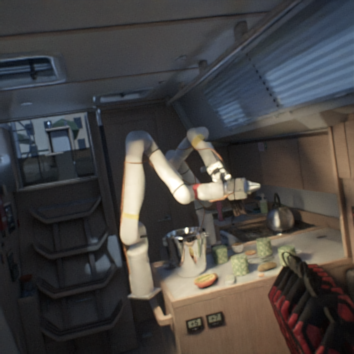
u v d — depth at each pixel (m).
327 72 1.436
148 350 3.136
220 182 1.606
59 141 5.118
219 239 3.035
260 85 1.953
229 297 1.712
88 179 3.686
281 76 1.733
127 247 3.620
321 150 2.286
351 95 1.414
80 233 3.508
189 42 1.663
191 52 1.850
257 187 1.565
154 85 2.617
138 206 1.741
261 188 3.637
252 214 3.283
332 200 2.579
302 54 1.507
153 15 1.260
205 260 2.013
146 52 1.714
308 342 1.367
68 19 1.174
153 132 3.627
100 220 3.591
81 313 3.157
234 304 1.718
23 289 3.212
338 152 1.770
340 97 1.477
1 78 1.886
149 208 3.650
